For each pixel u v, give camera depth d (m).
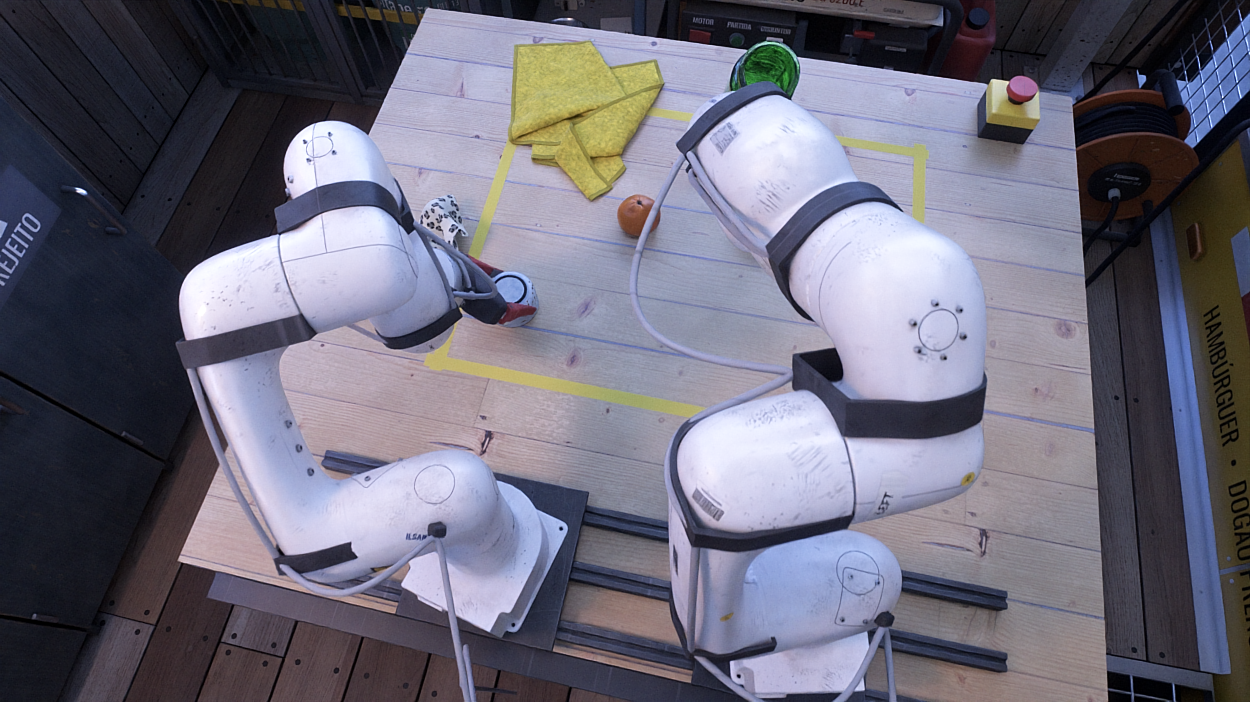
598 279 1.023
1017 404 0.929
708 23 1.631
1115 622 1.465
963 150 1.103
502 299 0.894
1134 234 1.450
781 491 0.388
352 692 1.449
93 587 1.441
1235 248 1.588
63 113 1.728
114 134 1.886
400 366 0.975
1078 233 1.035
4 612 1.244
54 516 1.318
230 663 1.477
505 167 1.110
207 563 0.871
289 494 0.562
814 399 0.411
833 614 0.545
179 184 2.002
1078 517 0.867
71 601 1.390
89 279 1.308
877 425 0.384
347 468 0.895
